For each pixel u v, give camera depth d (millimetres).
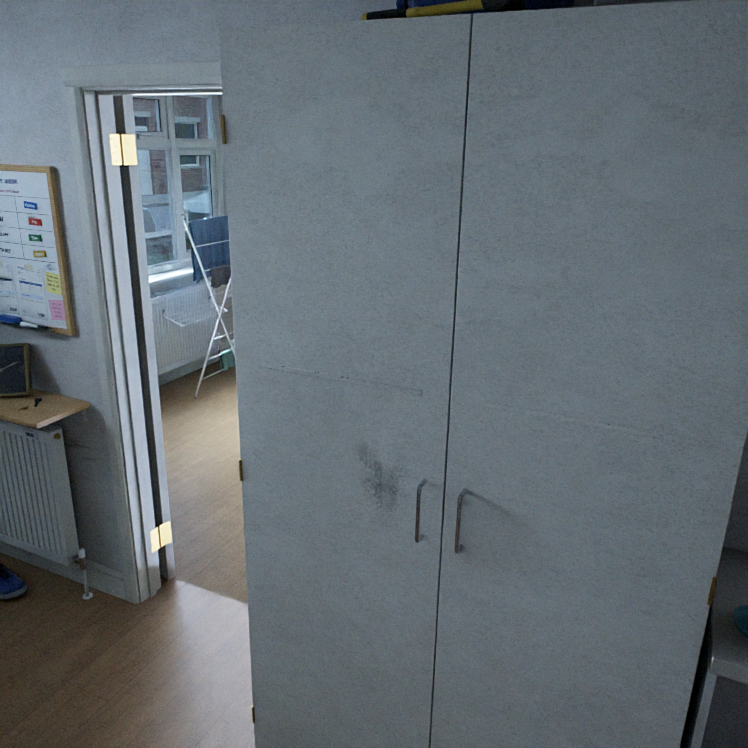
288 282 1509
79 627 2664
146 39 2015
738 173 1082
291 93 1376
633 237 1176
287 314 1535
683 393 1215
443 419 1440
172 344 5192
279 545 1752
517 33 1163
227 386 5266
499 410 1378
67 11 2109
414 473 1510
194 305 5350
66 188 2324
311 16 1776
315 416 1583
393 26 1250
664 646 1370
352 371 1504
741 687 1795
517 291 1292
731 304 1140
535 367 1319
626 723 1460
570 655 1471
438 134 1271
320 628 1775
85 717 2253
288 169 1428
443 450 1461
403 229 1355
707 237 1127
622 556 1354
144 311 2558
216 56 1930
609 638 1419
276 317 1551
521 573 1465
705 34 1048
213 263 4916
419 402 1453
